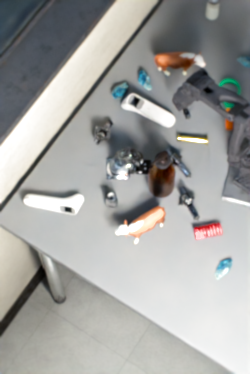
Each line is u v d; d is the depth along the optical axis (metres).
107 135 2.085
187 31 2.234
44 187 2.052
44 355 2.624
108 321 2.665
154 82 2.170
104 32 2.070
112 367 2.603
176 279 1.946
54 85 1.964
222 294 1.929
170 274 1.951
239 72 2.177
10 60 1.871
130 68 2.189
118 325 2.658
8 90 1.839
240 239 1.984
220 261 1.962
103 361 2.612
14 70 1.860
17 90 1.838
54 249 1.984
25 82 1.847
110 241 1.989
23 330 2.658
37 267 2.621
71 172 2.067
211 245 1.979
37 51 1.880
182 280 1.945
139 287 1.940
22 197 2.042
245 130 1.864
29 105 1.833
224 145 2.089
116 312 2.676
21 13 1.924
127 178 2.054
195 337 1.888
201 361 2.605
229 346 1.878
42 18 1.917
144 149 2.089
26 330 2.658
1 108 1.820
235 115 1.826
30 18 1.906
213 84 1.883
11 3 1.937
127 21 2.174
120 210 2.022
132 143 2.097
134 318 2.667
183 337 1.889
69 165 2.075
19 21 1.915
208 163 2.069
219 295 1.928
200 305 1.919
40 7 1.922
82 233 1.999
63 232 2.001
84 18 1.915
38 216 2.020
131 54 2.207
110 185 2.050
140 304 1.923
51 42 1.889
